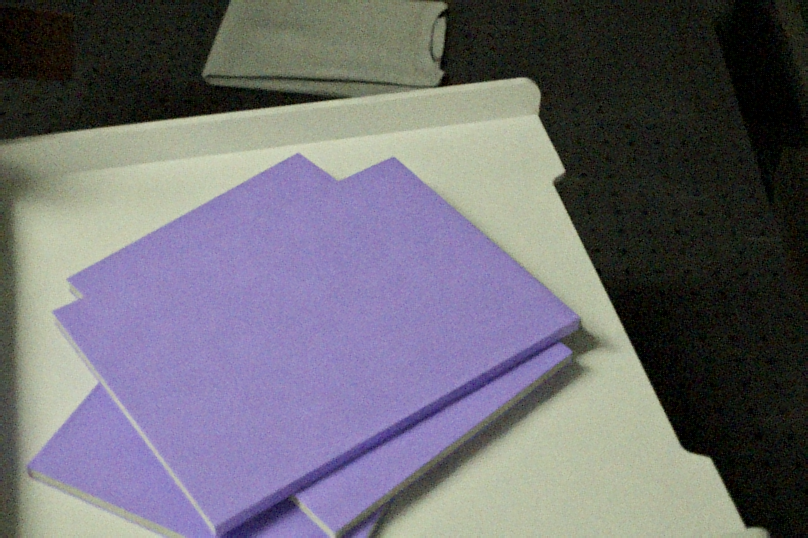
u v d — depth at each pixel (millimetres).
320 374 650
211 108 1222
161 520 605
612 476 642
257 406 634
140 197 788
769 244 1099
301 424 626
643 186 1152
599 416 670
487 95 838
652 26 1343
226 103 1228
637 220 1118
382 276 703
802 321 1033
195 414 629
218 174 806
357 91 1236
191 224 744
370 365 655
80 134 787
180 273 701
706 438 943
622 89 1259
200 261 708
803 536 882
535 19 1347
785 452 935
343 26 1310
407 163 818
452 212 743
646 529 619
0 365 686
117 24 1322
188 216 749
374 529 615
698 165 1176
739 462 928
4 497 624
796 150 1887
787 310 1042
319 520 601
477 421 642
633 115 1229
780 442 942
